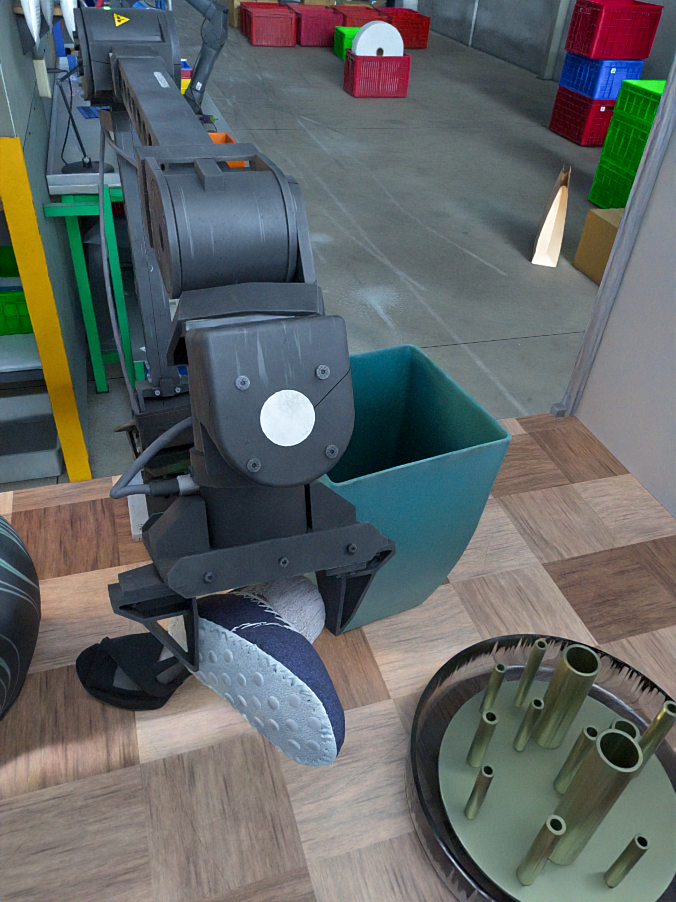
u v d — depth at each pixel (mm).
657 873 617
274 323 277
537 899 595
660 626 855
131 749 692
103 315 2879
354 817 654
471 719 724
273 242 330
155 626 362
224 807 654
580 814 562
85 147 2527
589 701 749
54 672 754
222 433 276
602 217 3742
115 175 2224
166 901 590
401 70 7146
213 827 639
